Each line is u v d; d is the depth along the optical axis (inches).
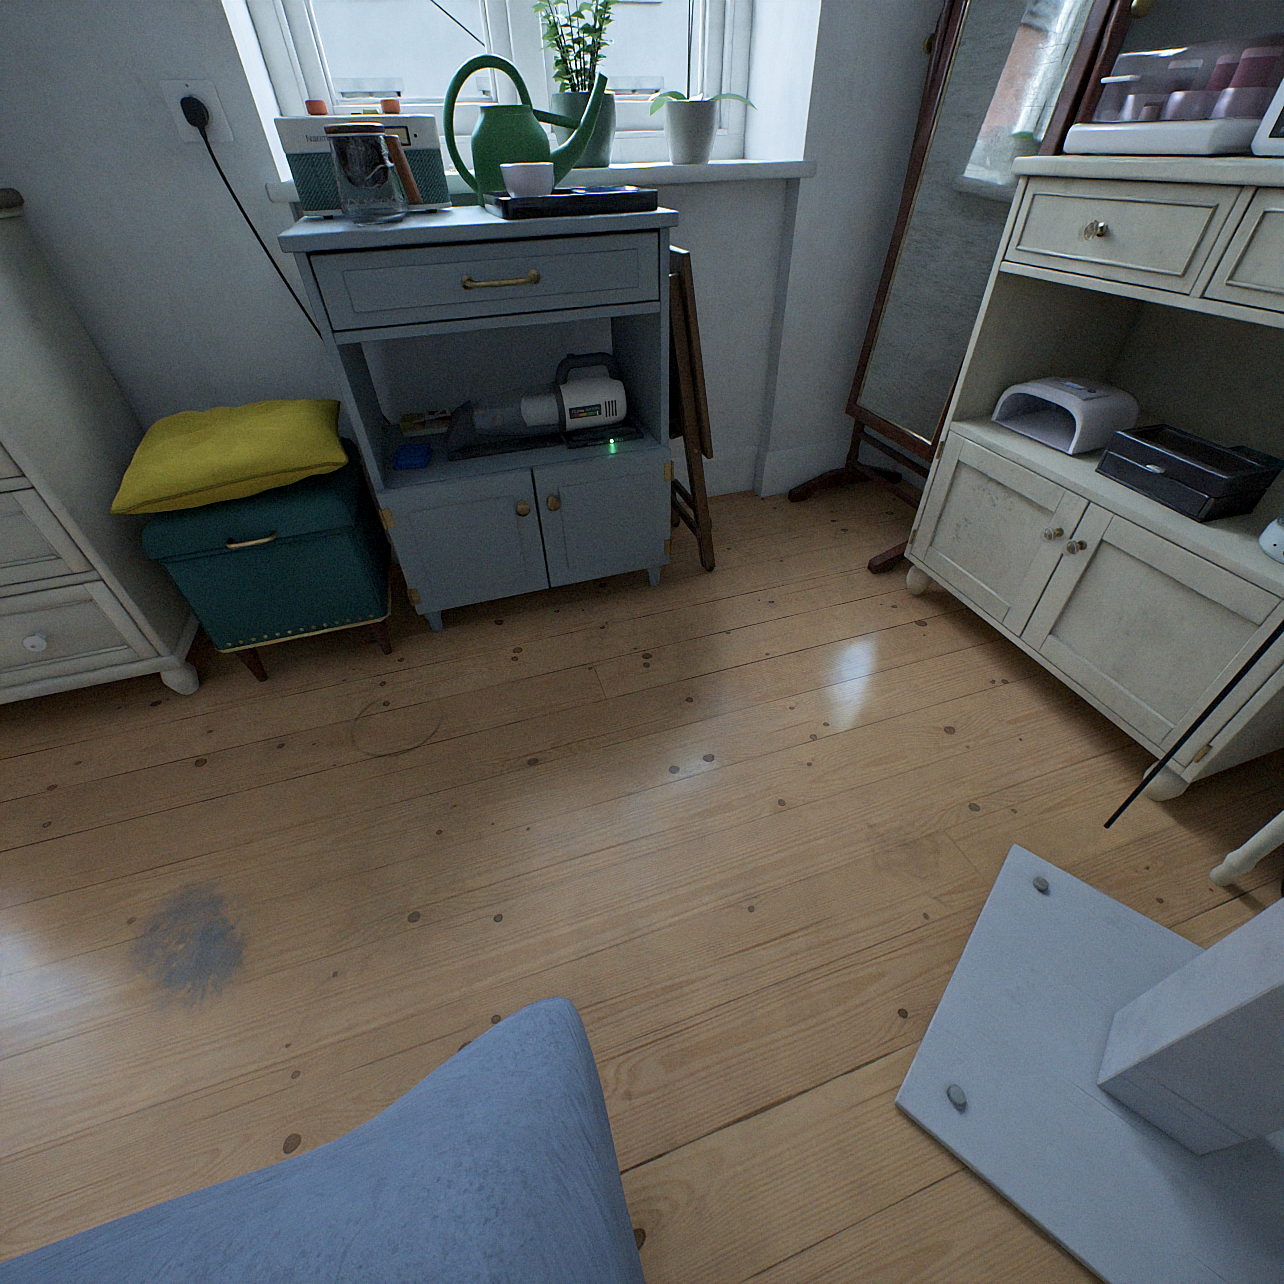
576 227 37.36
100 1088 28.16
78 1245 10.15
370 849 37.59
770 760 42.28
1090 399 40.62
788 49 51.06
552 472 46.73
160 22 36.64
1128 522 35.85
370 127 33.66
